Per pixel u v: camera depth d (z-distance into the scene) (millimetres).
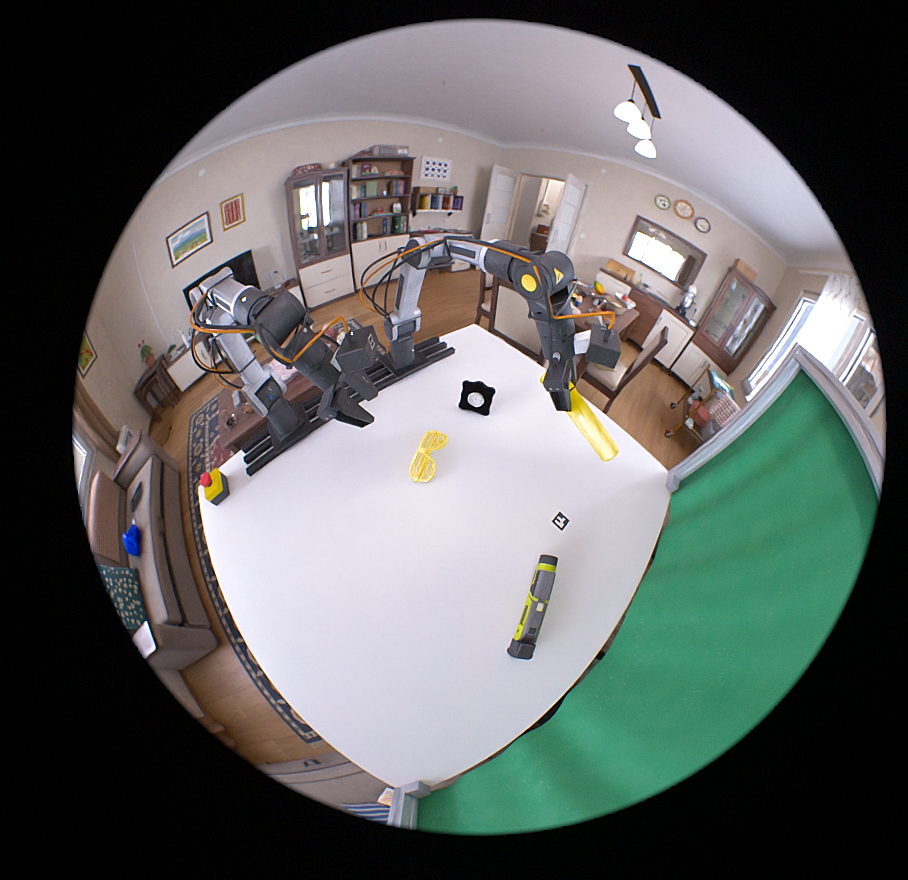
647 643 234
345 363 269
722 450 434
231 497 363
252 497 386
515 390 733
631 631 301
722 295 1470
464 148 1916
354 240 2177
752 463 278
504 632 338
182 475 814
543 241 4364
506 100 659
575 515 510
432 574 395
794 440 156
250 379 339
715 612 153
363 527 424
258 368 354
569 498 536
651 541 479
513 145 2021
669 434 1822
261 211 1009
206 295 143
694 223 1331
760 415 290
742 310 1330
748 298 1177
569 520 501
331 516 421
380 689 220
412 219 2614
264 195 874
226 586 230
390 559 397
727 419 1215
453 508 485
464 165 2223
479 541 450
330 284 2240
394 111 799
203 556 605
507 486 535
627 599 384
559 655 307
